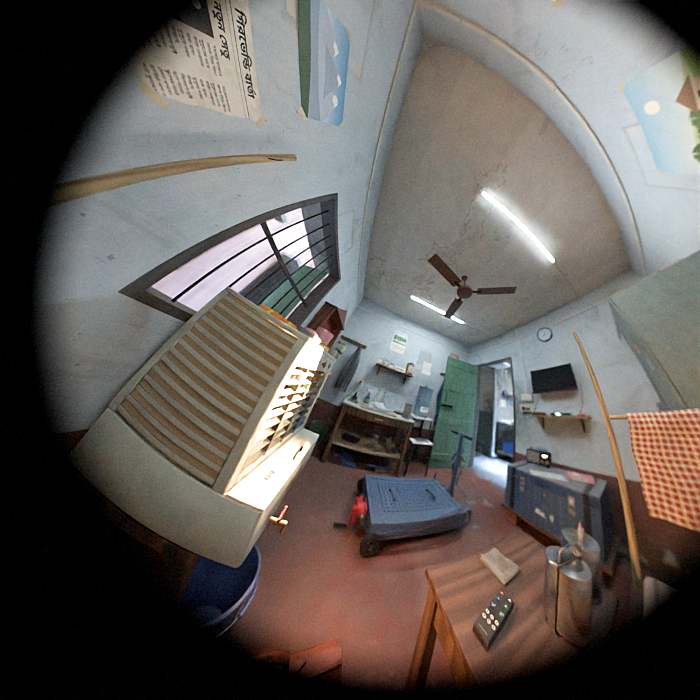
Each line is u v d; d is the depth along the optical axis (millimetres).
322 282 1162
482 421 2564
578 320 1136
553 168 509
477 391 2282
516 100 295
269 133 159
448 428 1725
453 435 1677
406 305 2463
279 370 269
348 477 764
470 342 2986
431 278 1797
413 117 508
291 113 160
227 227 215
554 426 887
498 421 2372
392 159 777
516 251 1145
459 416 1887
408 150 706
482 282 1605
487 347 2598
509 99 303
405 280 1956
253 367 235
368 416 1273
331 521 327
